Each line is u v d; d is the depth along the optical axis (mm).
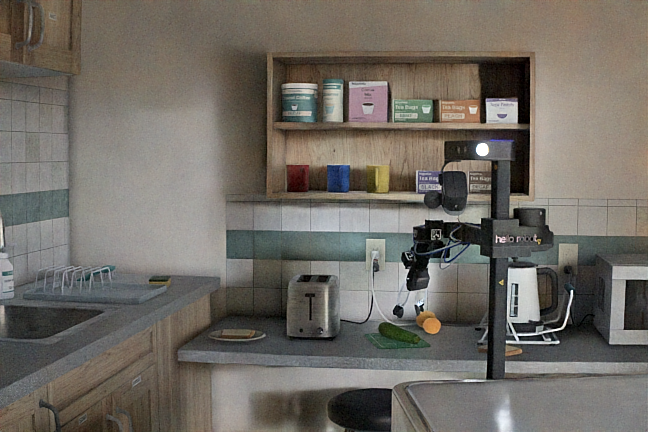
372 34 3249
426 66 3209
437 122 3217
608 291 2829
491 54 2938
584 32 3140
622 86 3134
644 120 3131
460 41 3206
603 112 3150
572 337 2973
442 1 3205
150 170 3400
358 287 3316
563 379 1454
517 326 2887
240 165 3349
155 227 3412
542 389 1393
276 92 3122
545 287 3219
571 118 3168
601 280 2973
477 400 1336
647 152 3137
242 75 3326
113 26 3384
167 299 2826
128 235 3430
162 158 3390
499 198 2244
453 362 2662
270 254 3354
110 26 3386
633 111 3134
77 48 2713
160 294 2925
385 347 2831
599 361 2610
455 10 3200
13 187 2988
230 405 3418
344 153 3272
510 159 2230
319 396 3366
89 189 3441
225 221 3372
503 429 1188
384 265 3294
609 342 2783
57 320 2630
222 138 3352
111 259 3447
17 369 1853
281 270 3353
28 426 1899
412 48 3232
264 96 3320
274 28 3297
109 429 2360
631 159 3147
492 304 2272
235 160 3351
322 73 3264
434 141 3223
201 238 3389
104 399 2329
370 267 3302
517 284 2901
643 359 2621
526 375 3252
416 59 3081
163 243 3412
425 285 2676
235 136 3345
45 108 3222
